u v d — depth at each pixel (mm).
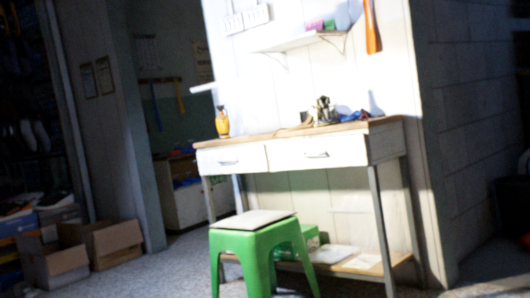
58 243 3530
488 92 2904
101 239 3370
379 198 1965
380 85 2198
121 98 3550
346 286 2362
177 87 4640
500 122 3015
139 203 3617
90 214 3983
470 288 2141
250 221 2051
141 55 4409
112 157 3756
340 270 2136
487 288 2119
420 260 2173
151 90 4427
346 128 1985
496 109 2981
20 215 3412
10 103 4173
